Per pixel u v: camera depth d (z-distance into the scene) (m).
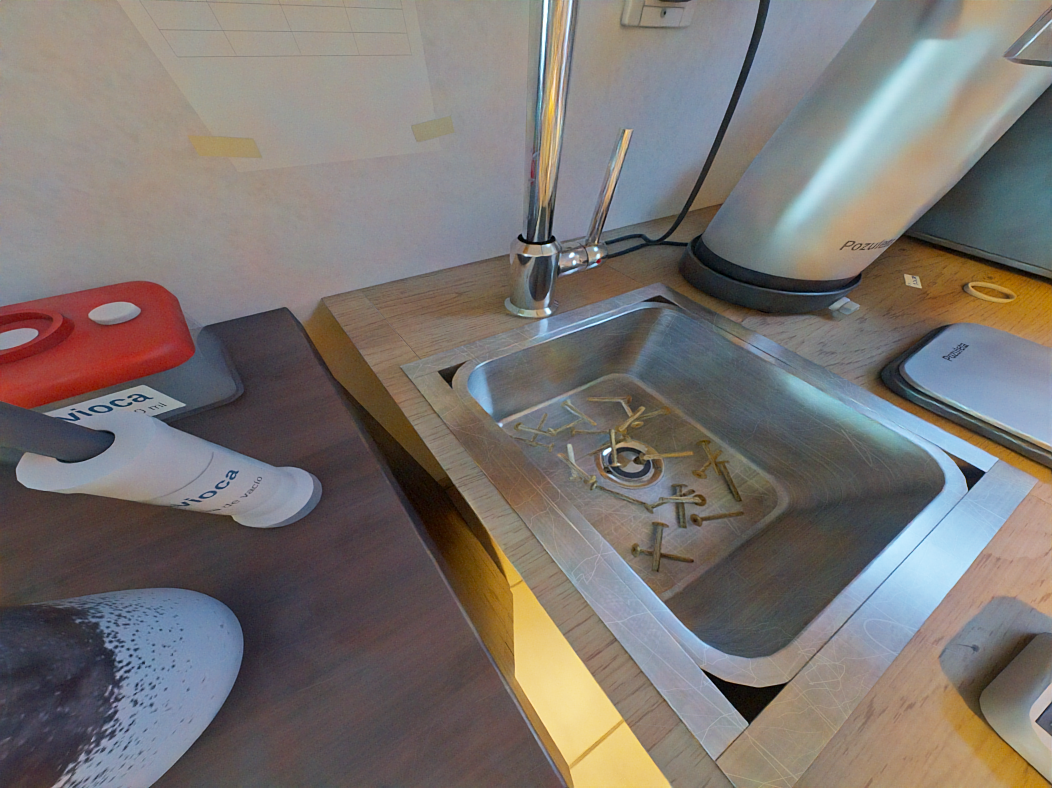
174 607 0.122
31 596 0.158
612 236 0.432
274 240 0.266
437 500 0.594
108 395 0.186
